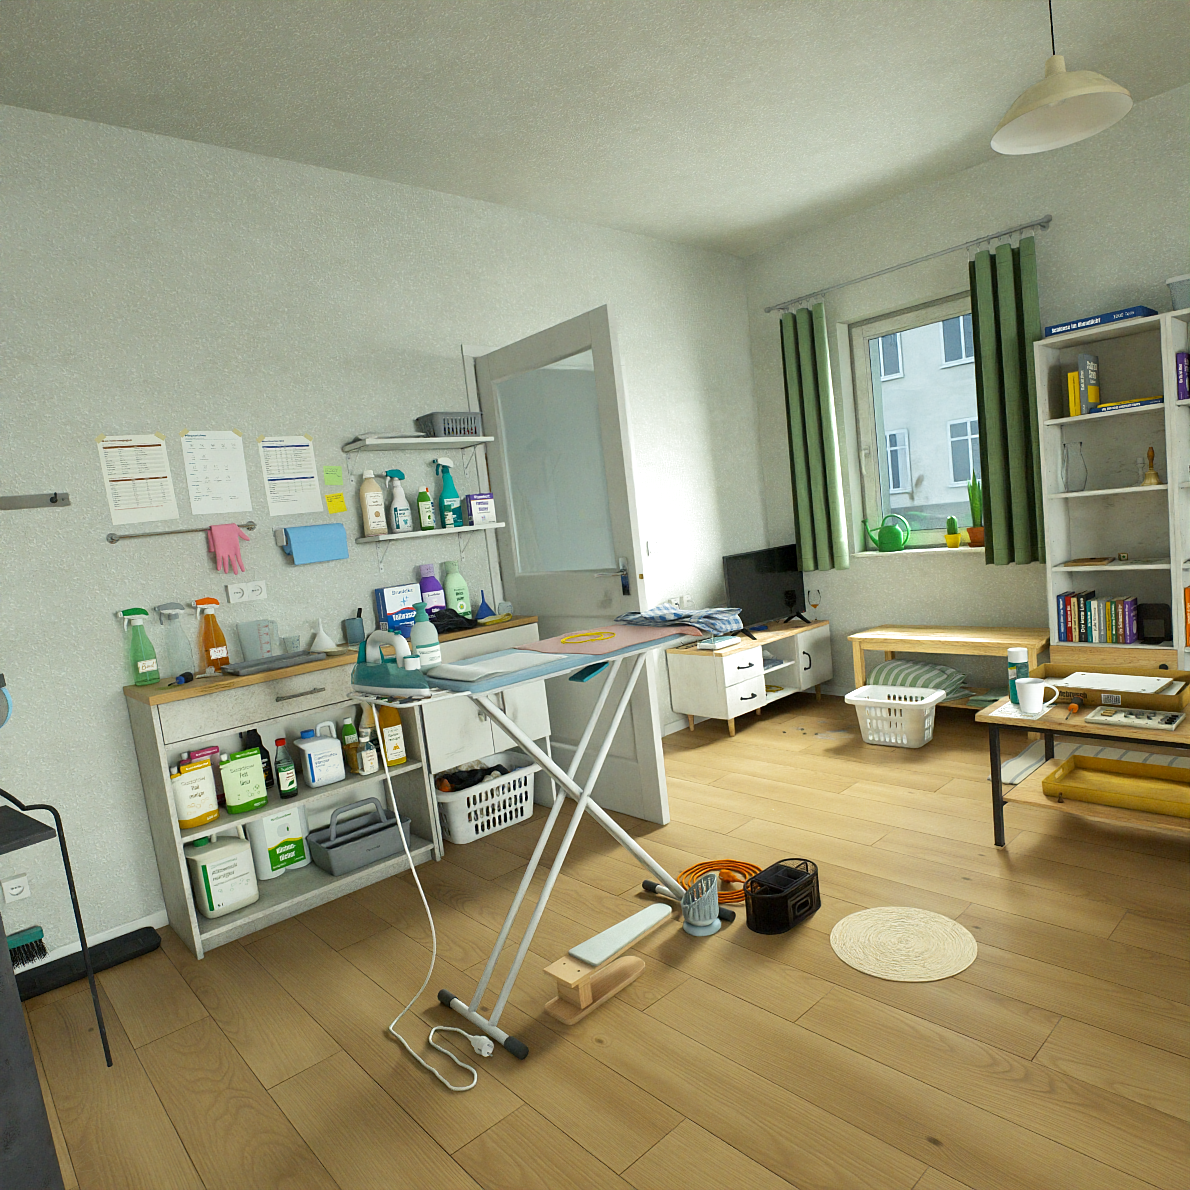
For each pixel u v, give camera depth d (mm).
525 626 3322
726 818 3138
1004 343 3676
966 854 2591
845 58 2732
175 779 2504
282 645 3011
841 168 3677
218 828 2508
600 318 2940
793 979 2024
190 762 2690
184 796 2513
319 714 3101
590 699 3343
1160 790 2495
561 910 2538
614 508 3045
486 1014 2025
